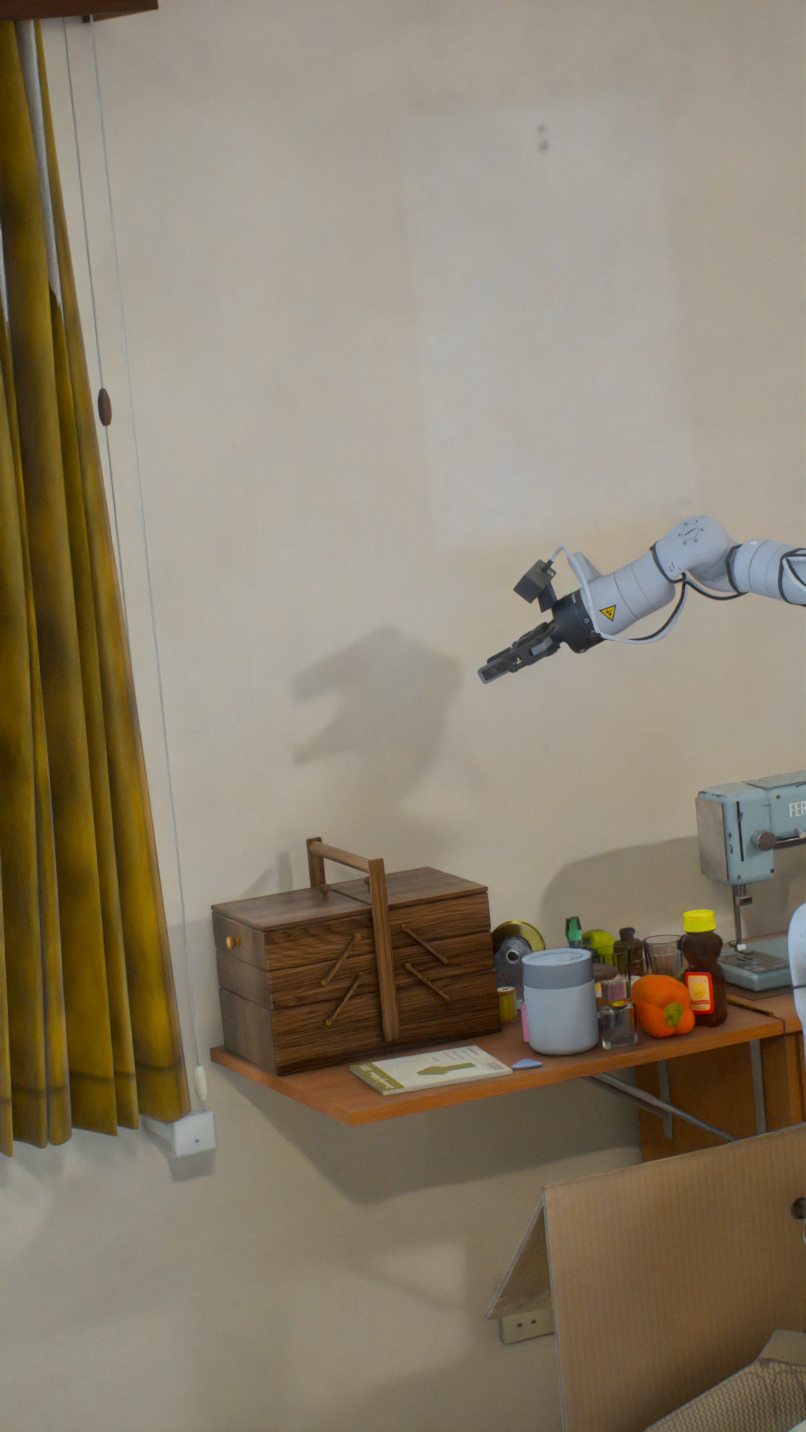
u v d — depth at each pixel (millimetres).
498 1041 4815
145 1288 4945
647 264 5133
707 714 5238
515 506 5078
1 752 4639
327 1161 5044
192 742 4904
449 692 5060
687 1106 5075
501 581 5079
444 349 5011
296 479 4934
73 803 4664
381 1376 5109
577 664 5141
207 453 4876
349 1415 5093
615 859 5195
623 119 5096
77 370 4578
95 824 4678
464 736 5076
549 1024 4694
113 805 4700
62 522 4590
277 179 4885
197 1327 4983
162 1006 4716
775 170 5207
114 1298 4927
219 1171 4976
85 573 4617
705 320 5180
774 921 5316
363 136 4932
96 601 4640
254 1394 5028
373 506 4986
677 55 5124
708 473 5204
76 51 4750
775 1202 3401
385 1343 5107
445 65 4974
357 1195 5068
